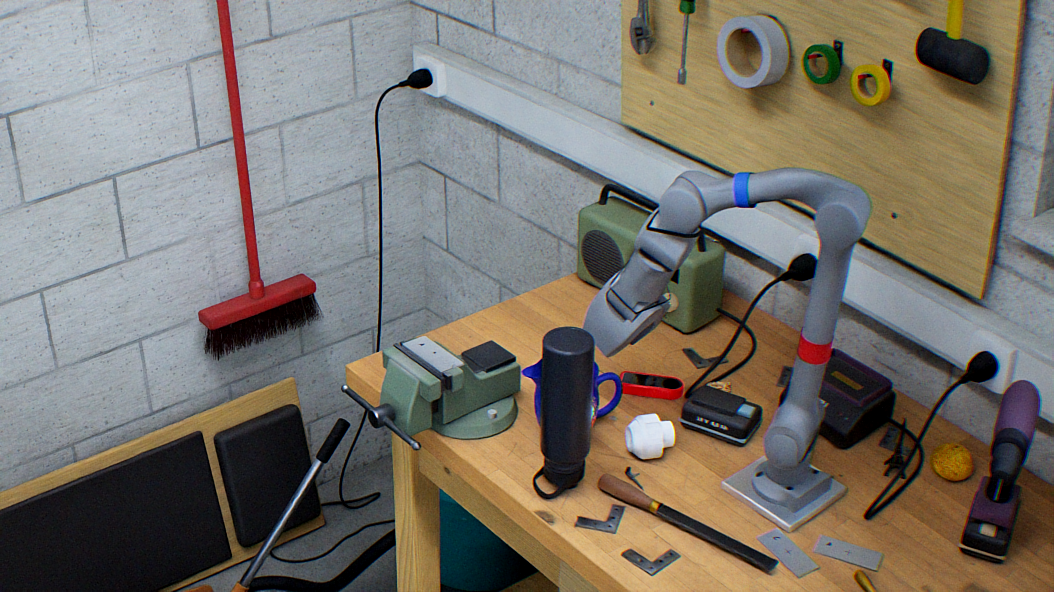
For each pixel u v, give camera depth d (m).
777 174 1.659
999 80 1.636
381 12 2.980
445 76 2.908
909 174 1.859
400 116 3.129
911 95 1.800
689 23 2.189
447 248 3.235
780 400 2.052
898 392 2.054
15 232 2.810
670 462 1.996
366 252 3.259
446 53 2.911
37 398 3.013
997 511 1.675
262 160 3.010
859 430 1.948
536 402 2.050
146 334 3.072
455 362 2.053
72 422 3.084
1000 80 1.635
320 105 3.015
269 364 3.272
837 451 1.955
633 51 2.348
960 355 1.866
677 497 1.926
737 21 2.004
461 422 2.112
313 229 3.157
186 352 3.144
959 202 1.783
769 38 1.958
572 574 1.978
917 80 1.779
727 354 2.215
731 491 1.906
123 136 2.827
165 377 3.148
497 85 2.754
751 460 1.970
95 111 2.772
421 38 3.014
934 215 1.839
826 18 1.902
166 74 2.808
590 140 2.543
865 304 2.027
